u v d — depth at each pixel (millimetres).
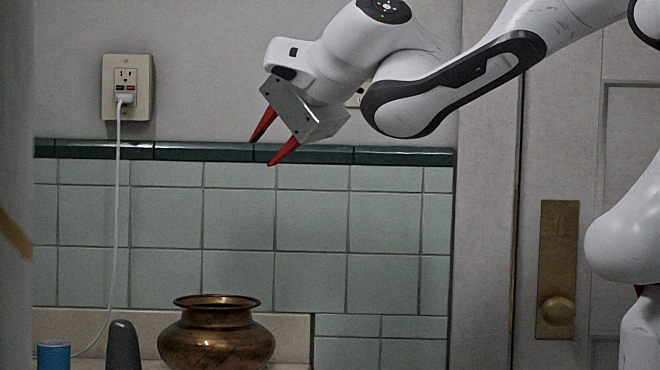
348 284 2845
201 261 2849
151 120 2829
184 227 2840
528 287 2849
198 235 2841
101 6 2808
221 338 2586
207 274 2849
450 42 2802
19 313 685
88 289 2857
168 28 2810
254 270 2846
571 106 2810
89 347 2805
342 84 2370
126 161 2829
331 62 2350
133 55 2780
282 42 2404
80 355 2860
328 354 2861
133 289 2855
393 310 2849
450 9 2795
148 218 2840
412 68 2301
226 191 2831
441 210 2826
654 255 2123
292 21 2804
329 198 2828
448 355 2866
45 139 2828
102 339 2855
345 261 2841
